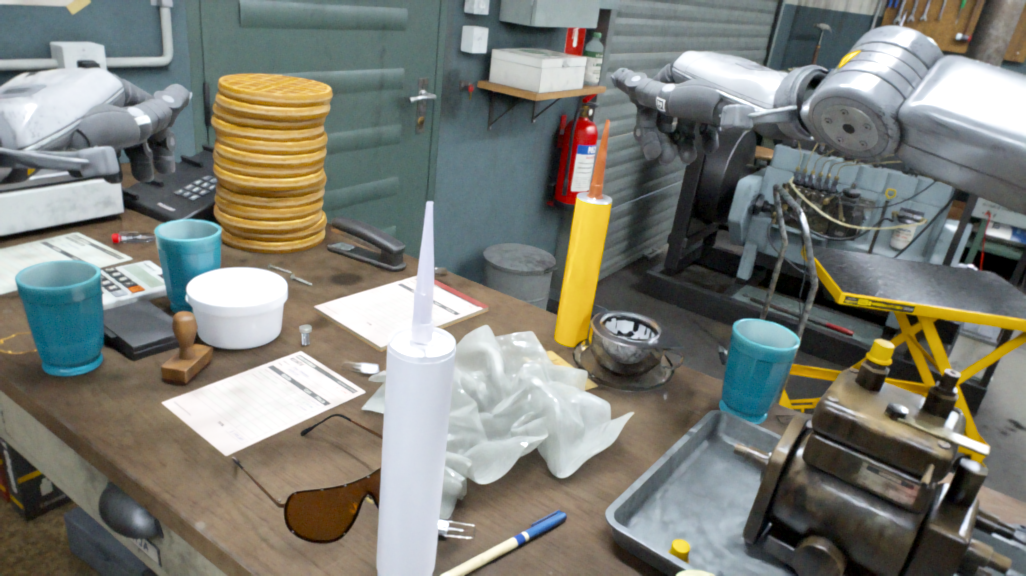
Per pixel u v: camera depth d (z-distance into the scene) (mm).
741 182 3378
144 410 762
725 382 889
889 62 549
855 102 551
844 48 5266
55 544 1197
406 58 2174
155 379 817
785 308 3399
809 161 3345
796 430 657
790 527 654
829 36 5298
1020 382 3284
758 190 3478
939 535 581
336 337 956
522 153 2891
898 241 3131
